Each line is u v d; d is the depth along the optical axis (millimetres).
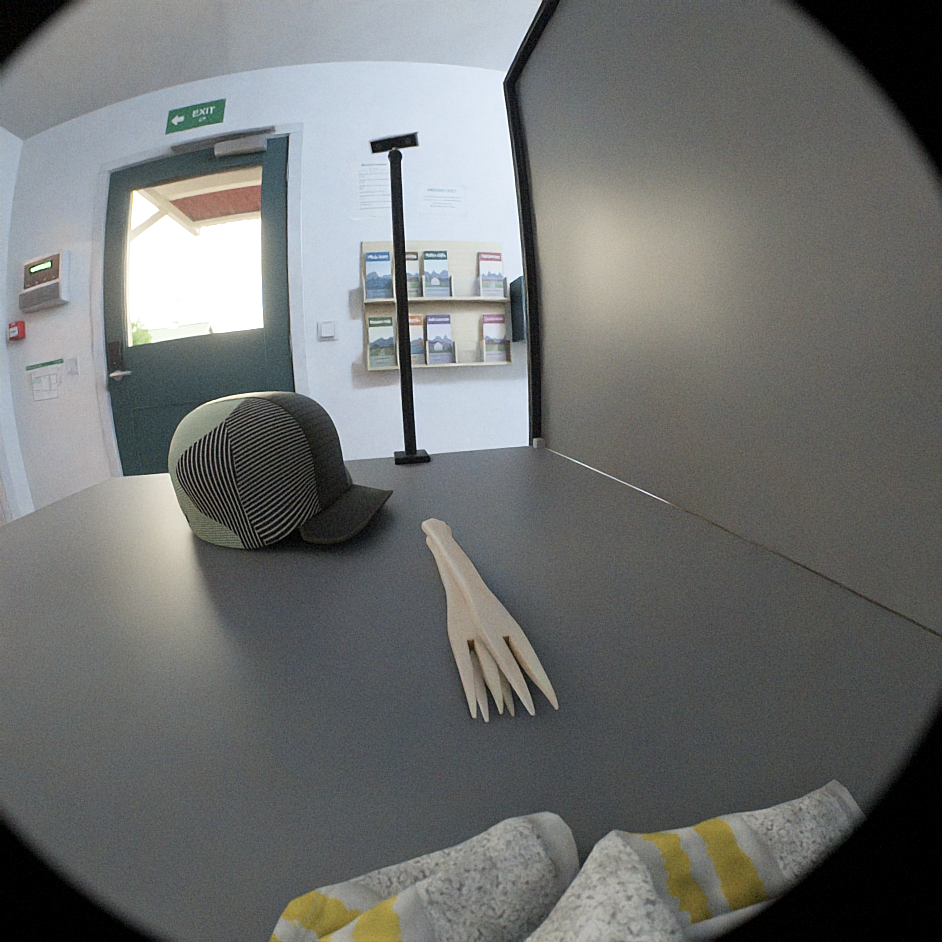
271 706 139
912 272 99
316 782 102
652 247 332
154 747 103
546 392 653
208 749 109
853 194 120
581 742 114
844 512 163
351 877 67
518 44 1087
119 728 108
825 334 169
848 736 70
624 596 210
